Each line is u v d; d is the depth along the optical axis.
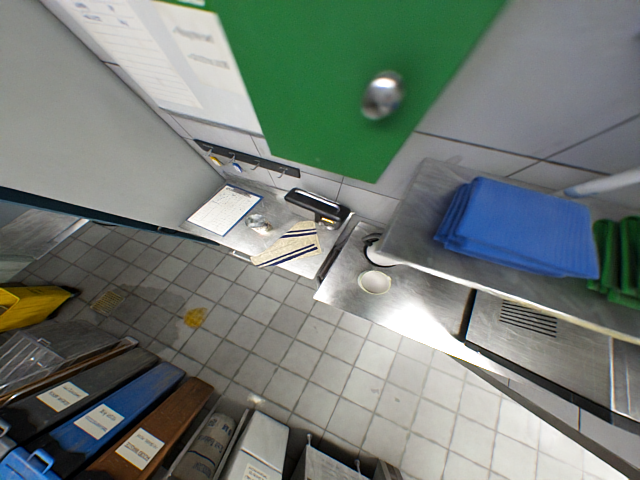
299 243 0.591
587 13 0.116
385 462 1.030
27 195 0.528
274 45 0.124
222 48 0.214
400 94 0.110
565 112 0.166
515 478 0.998
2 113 0.275
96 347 1.170
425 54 0.101
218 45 0.212
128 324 1.352
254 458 0.871
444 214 0.229
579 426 0.531
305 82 0.142
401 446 1.058
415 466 1.023
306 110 0.168
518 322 0.439
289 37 0.117
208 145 0.493
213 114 0.347
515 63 0.148
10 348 1.085
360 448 1.057
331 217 0.482
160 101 0.370
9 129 0.287
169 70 0.278
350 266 0.645
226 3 0.111
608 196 0.228
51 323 1.363
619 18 0.113
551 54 0.137
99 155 0.394
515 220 0.190
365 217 0.614
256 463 0.853
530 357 0.385
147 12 0.206
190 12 0.189
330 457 0.968
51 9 0.262
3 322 1.115
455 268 0.200
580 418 0.537
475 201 0.199
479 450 1.046
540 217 0.191
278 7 0.104
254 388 1.181
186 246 1.610
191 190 0.658
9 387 0.964
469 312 0.577
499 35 0.137
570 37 0.127
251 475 0.802
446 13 0.084
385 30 0.097
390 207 0.475
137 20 0.219
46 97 0.300
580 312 0.179
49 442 0.675
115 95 0.366
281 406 1.142
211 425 1.047
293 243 0.589
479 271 0.198
